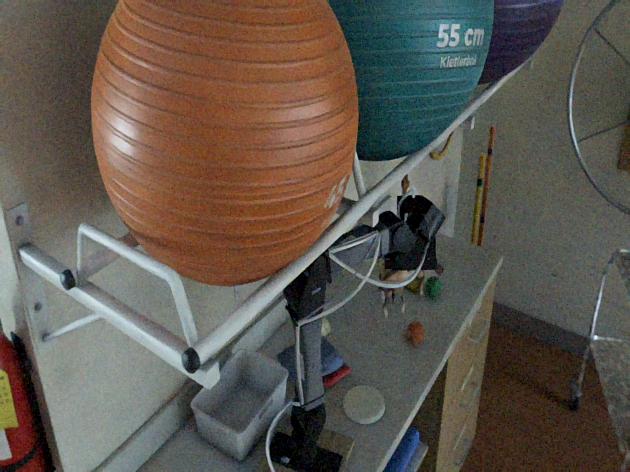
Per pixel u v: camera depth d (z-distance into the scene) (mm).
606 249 2832
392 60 1060
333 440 1412
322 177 800
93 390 1215
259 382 1569
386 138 1177
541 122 2838
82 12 1015
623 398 2256
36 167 998
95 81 797
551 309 3112
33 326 1050
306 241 860
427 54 1066
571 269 2975
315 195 804
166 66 707
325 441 1409
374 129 1155
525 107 2864
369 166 2180
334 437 1420
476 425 2695
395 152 1235
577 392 2683
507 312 3279
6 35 903
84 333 1165
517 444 2597
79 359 1166
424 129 1182
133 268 1249
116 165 767
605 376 2361
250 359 1565
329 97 781
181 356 736
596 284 2917
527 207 3019
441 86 1114
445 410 1905
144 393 1356
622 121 2608
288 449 1381
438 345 1732
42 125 992
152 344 803
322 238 968
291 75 736
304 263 921
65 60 1006
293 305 1174
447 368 1810
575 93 2697
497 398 2836
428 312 1866
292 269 897
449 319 1835
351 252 1190
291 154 748
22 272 1009
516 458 2533
